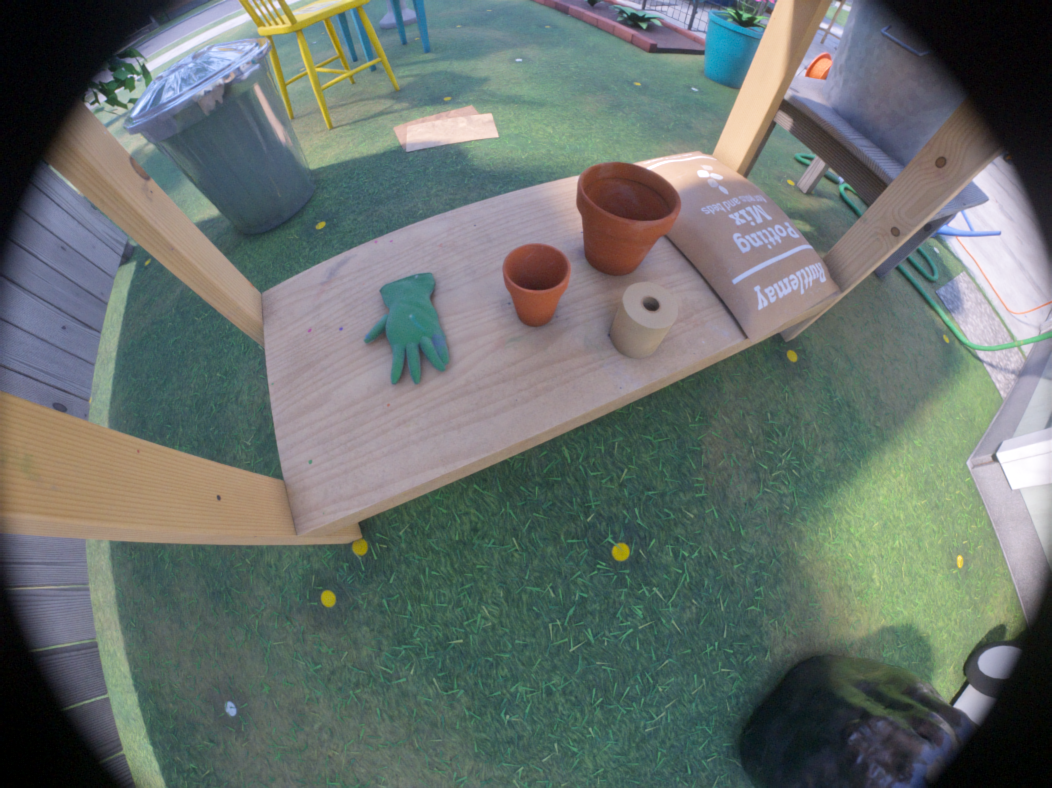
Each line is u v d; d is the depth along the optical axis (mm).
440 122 1089
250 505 352
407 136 1059
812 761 307
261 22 751
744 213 527
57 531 132
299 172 863
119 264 936
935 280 868
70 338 635
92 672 417
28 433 120
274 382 497
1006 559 544
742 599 580
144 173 270
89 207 725
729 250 509
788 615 563
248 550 612
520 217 600
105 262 804
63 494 136
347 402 484
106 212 234
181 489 254
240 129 607
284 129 731
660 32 1539
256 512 358
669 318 428
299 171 862
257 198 797
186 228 355
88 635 451
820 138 543
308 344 518
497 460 514
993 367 757
